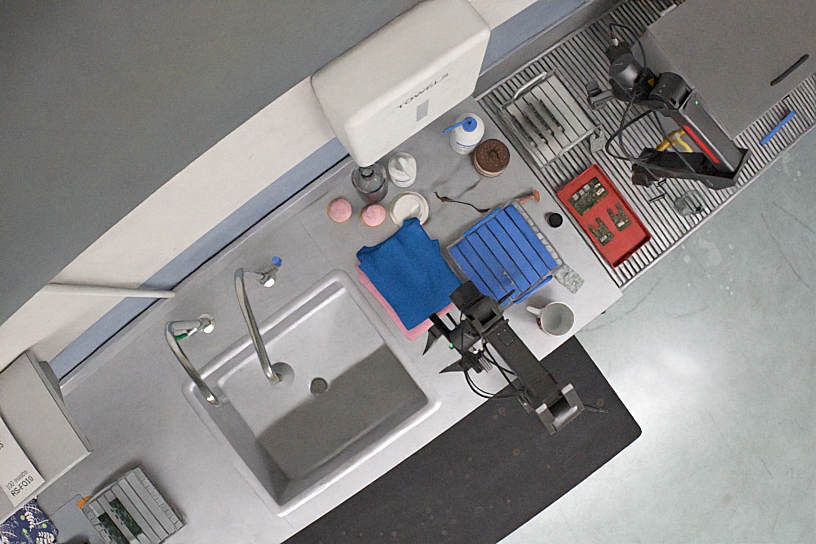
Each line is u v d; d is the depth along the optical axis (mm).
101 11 119
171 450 1705
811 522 2573
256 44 153
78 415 1709
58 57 120
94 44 124
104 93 134
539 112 1879
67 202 155
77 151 141
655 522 2579
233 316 1723
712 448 2593
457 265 1641
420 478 2581
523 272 1698
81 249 193
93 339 1513
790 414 2599
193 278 1607
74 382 1651
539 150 1875
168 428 1708
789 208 2641
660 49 1591
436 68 1020
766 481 2585
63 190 150
